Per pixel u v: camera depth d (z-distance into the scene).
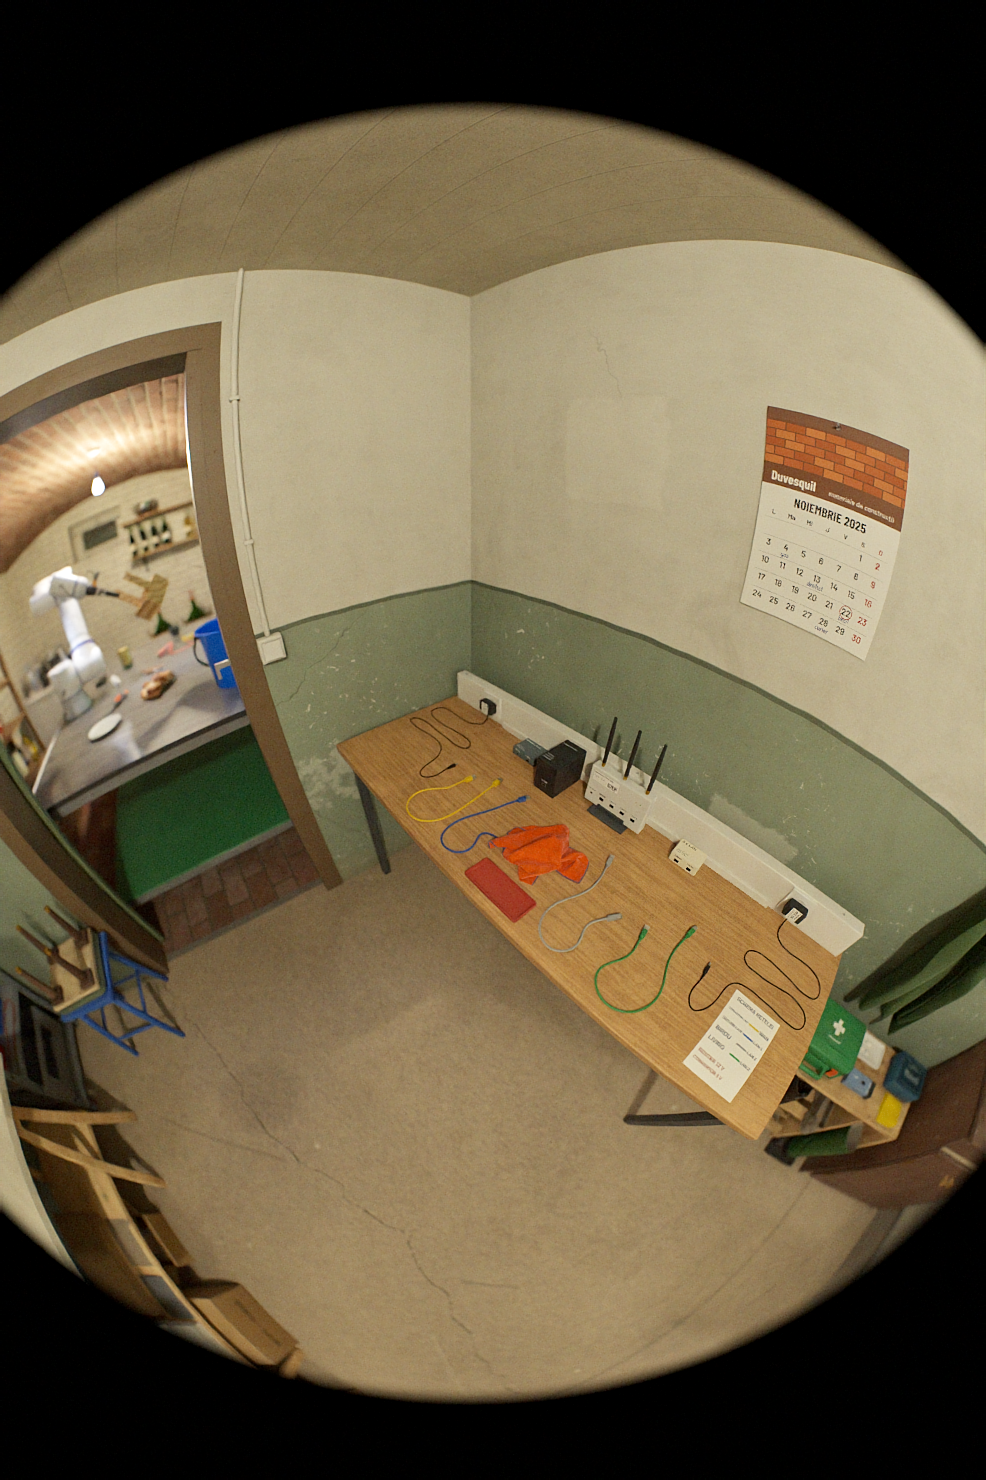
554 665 1.161
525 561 1.062
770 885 0.704
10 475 0.474
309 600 0.967
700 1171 0.572
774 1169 0.453
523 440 0.838
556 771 0.990
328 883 1.588
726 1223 0.333
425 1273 0.347
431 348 0.692
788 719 0.644
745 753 0.762
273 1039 1.046
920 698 0.368
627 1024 0.563
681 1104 0.820
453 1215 0.565
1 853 0.522
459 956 1.390
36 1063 0.472
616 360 0.516
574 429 0.713
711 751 0.840
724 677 0.741
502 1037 1.121
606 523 0.801
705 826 0.822
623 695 1.000
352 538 0.946
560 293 0.452
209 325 0.329
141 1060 0.806
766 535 0.519
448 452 0.955
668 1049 0.508
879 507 0.298
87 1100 0.507
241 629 0.876
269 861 1.727
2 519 0.728
